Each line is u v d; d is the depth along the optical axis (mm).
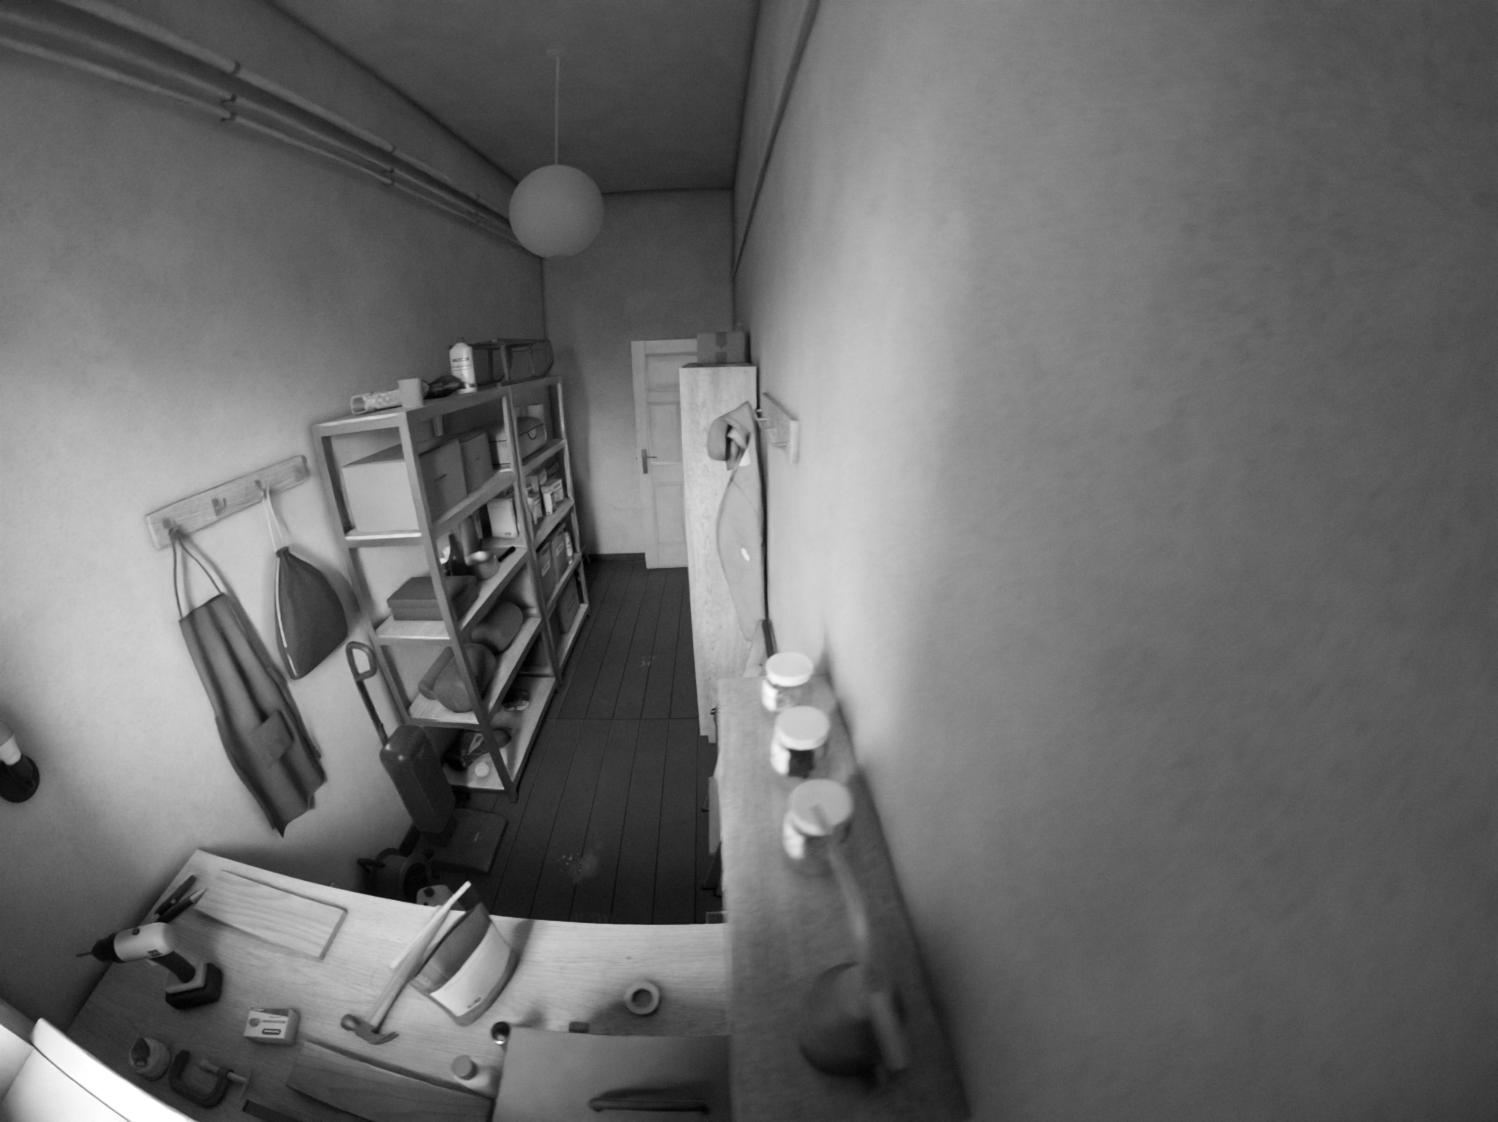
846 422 640
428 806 1599
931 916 360
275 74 843
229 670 969
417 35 1138
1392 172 52
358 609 1650
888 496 492
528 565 2581
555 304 3786
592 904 1643
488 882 1673
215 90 646
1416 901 50
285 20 781
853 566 636
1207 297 124
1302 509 100
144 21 362
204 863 730
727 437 1706
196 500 905
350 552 1616
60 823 432
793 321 1019
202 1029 414
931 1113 240
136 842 603
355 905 765
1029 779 246
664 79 1801
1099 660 197
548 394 4043
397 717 1838
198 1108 292
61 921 357
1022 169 212
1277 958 84
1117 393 178
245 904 668
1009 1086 202
